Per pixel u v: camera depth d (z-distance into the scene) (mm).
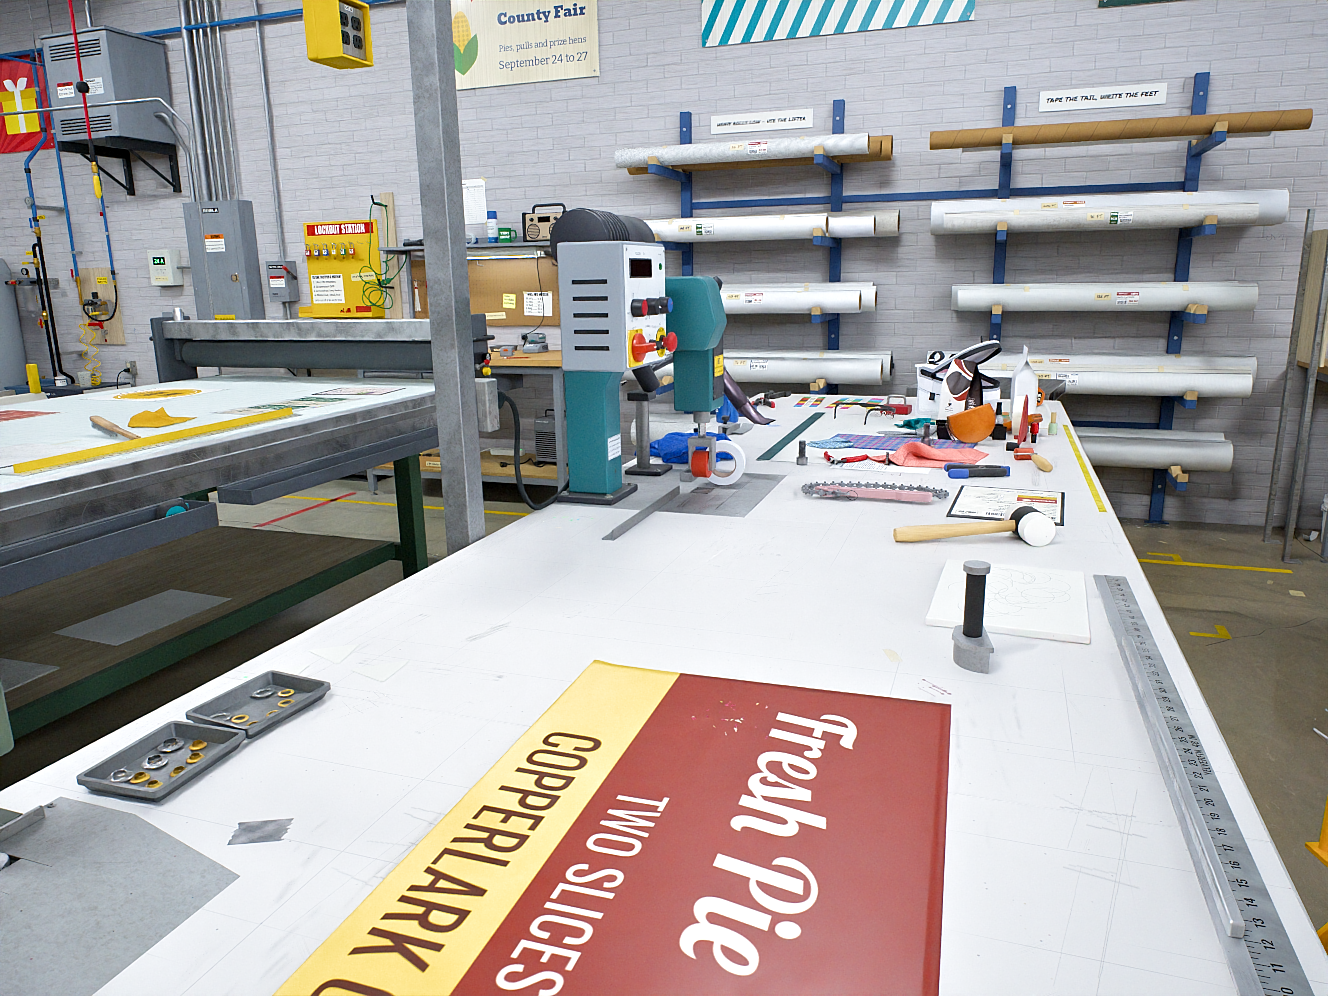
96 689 2642
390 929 727
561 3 5514
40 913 711
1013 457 2519
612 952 699
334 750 1011
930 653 1239
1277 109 4475
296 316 6688
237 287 6621
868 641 1283
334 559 3726
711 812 880
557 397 5404
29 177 6909
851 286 5009
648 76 5454
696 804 894
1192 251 4733
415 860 811
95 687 2639
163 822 880
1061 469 2357
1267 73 4455
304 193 6429
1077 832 838
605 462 2091
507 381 5821
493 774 950
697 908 747
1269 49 4430
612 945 707
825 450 2664
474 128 5896
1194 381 4359
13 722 2414
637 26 5409
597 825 863
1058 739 1005
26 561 2005
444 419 1757
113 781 943
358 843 843
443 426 1761
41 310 7523
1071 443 2703
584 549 1743
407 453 3336
